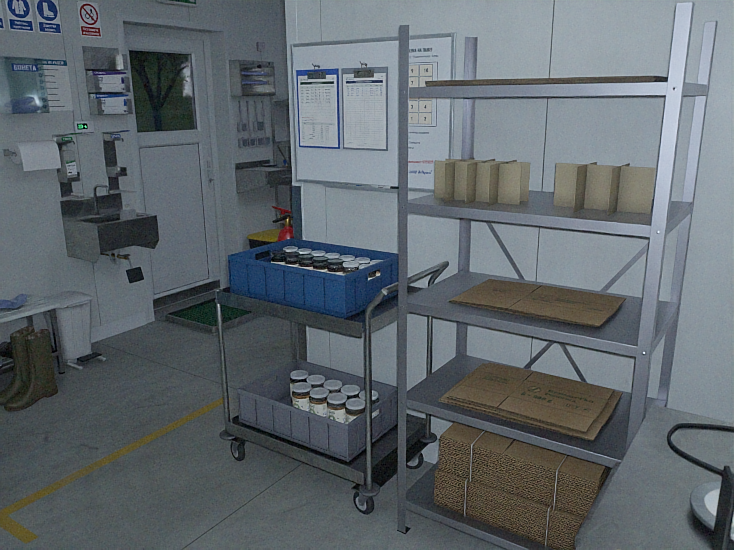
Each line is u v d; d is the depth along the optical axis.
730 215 1.991
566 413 2.077
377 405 2.621
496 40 2.275
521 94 1.772
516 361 2.525
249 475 2.780
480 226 2.478
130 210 4.439
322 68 2.705
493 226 2.447
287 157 5.710
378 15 2.514
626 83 1.616
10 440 3.081
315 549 2.319
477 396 2.208
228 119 5.079
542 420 2.039
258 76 5.264
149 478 2.763
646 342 1.735
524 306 2.052
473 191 2.056
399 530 2.410
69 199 4.055
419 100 2.485
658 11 1.972
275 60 5.407
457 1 2.322
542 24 2.174
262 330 4.532
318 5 2.658
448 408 2.177
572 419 2.038
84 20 3.962
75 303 3.875
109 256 4.195
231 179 5.215
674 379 2.201
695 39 1.934
